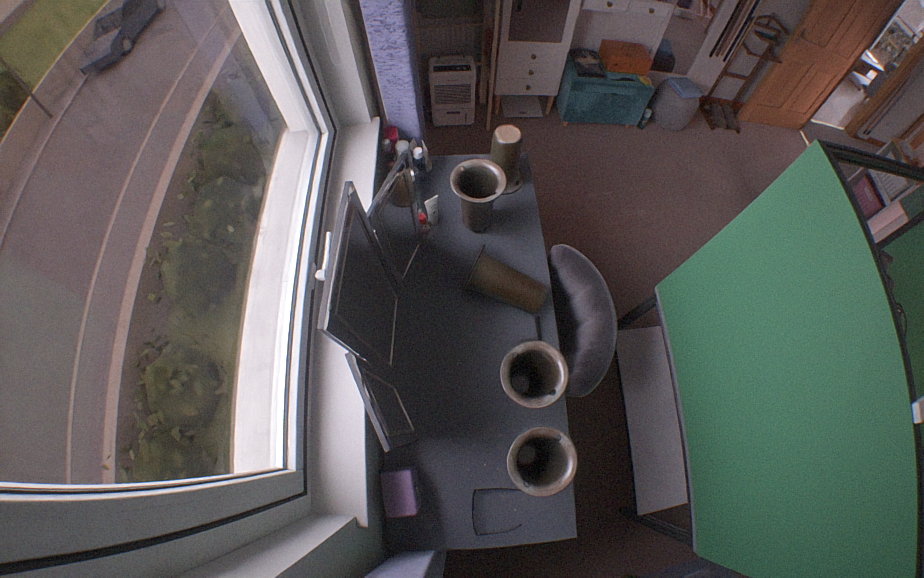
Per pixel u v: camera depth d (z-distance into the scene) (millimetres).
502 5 1660
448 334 1209
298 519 686
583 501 1615
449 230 1358
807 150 556
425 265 1304
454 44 2211
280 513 614
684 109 2299
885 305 396
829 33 1625
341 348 922
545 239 2174
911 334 849
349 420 853
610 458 1695
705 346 986
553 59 2109
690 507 1014
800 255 615
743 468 768
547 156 2422
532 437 865
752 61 2225
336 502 774
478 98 2645
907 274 878
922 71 1601
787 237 651
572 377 1184
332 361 909
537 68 2178
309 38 877
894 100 2091
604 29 2163
